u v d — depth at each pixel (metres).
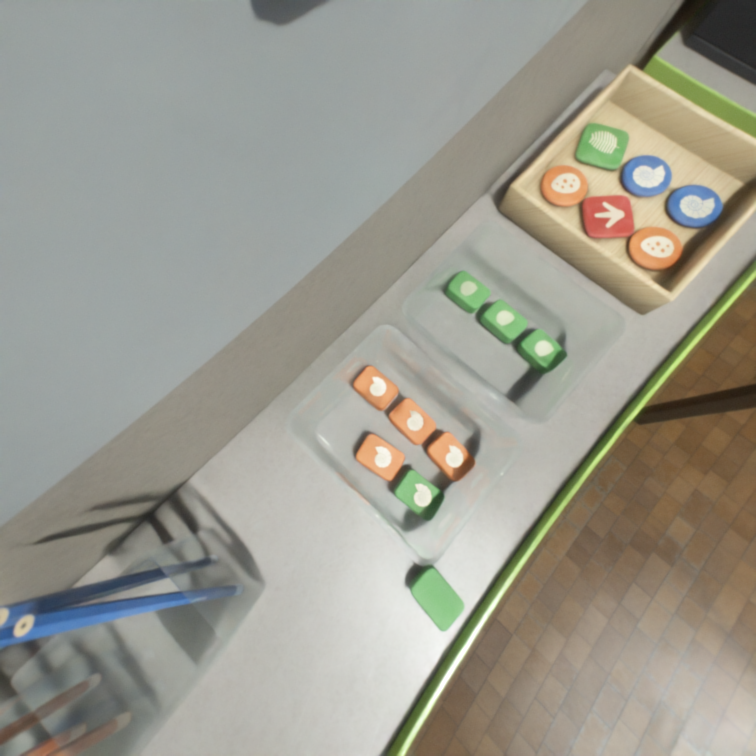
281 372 0.330
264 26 0.101
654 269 0.417
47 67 0.077
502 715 1.005
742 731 1.039
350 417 0.366
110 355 0.136
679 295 0.421
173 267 0.129
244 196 0.131
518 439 0.370
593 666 1.045
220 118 0.107
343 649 0.317
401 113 0.172
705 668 1.065
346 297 0.324
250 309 0.184
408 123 0.182
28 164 0.084
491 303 0.408
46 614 0.169
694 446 1.213
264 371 0.298
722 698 1.052
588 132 0.455
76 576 0.314
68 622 0.178
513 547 0.345
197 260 0.135
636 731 1.020
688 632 1.082
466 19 0.167
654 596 1.098
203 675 0.308
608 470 1.178
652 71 0.593
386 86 0.152
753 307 1.346
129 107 0.090
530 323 0.404
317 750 0.301
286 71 0.113
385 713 0.309
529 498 0.356
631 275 0.386
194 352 0.173
